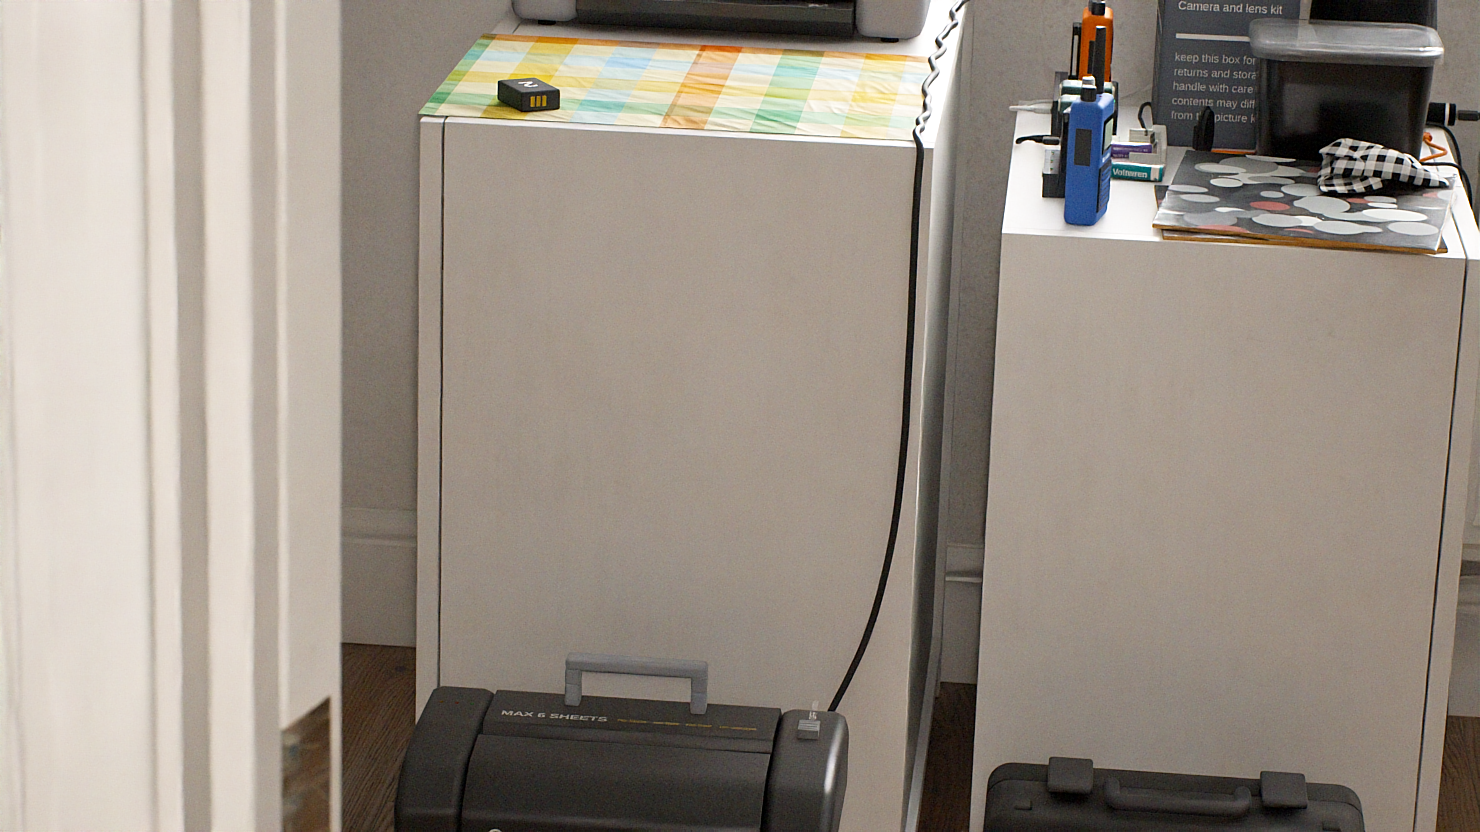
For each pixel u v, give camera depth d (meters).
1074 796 3.174
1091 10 3.518
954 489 3.952
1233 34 3.488
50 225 0.888
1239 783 3.212
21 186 0.885
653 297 2.940
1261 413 3.226
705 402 2.961
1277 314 3.198
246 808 0.974
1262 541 3.260
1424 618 3.266
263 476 0.960
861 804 3.051
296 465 1.043
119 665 0.926
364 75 3.881
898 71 3.136
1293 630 3.281
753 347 2.944
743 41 3.238
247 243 0.929
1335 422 3.222
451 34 3.859
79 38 0.878
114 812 0.938
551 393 2.972
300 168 1.021
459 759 2.819
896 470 2.963
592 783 2.800
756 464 2.973
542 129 2.908
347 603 4.041
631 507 2.994
